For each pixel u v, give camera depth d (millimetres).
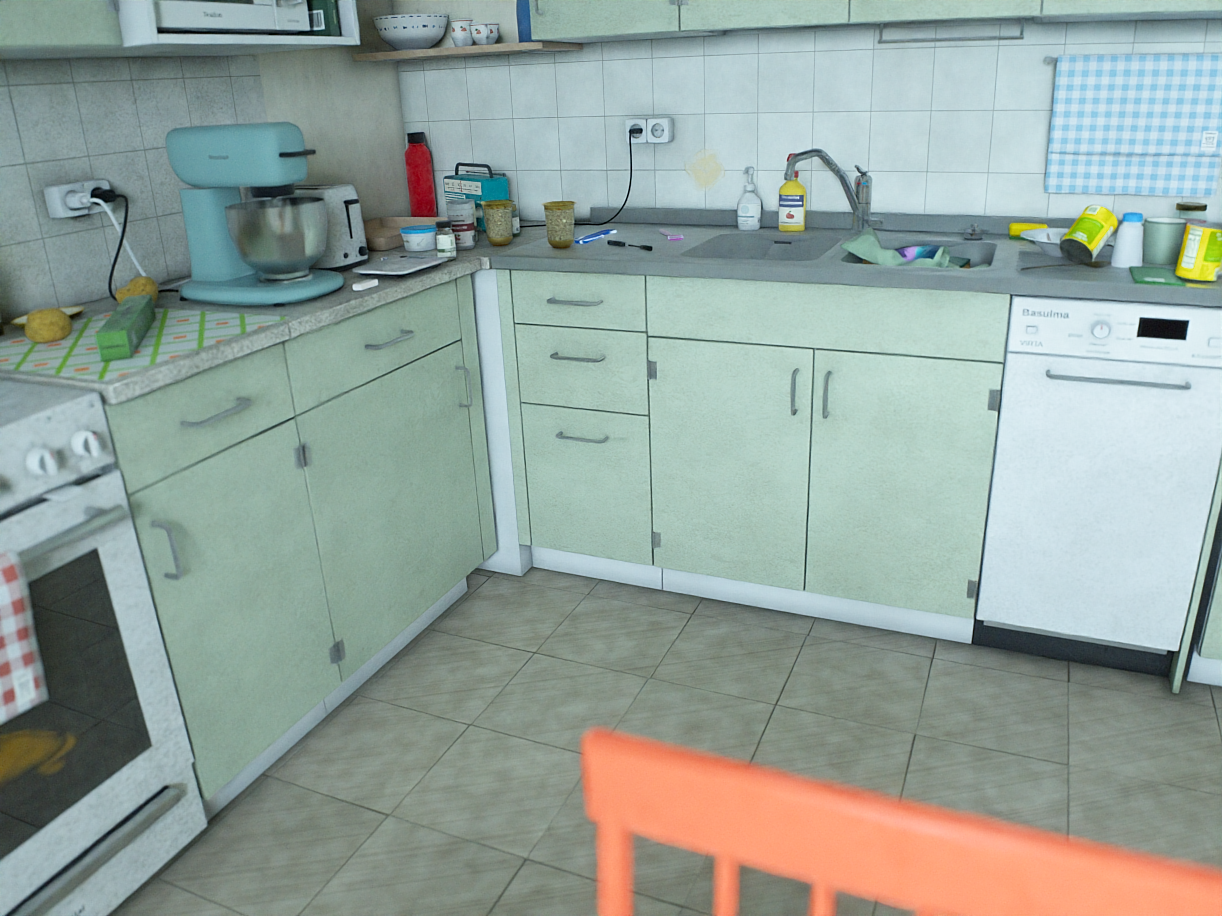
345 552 2017
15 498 1313
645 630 2404
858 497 2200
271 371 1755
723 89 2552
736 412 2247
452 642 2384
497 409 2520
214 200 1947
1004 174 2351
